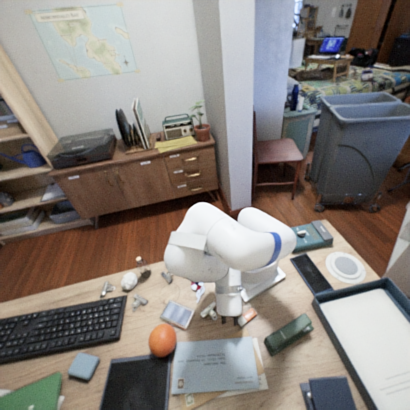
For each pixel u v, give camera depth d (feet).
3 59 4.650
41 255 6.236
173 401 1.724
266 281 2.363
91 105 5.833
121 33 5.066
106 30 4.973
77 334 2.130
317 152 6.412
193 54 5.658
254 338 1.986
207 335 2.061
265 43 5.888
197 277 1.534
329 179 5.696
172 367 1.896
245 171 5.351
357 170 5.390
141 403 1.711
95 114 5.990
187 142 5.747
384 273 4.815
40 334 2.160
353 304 2.103
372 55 12.636
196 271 1.446
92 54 5.178
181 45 5.480
